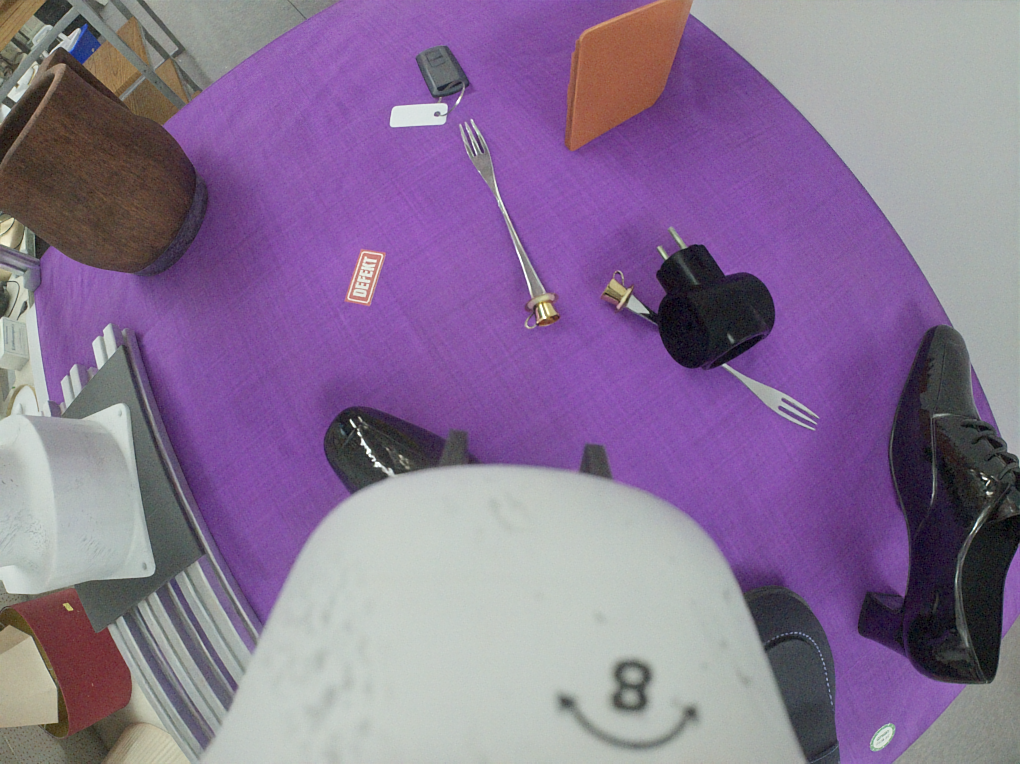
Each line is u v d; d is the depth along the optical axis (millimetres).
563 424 265
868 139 240
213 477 275
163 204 247
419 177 294
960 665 131
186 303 295
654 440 260
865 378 255
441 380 273
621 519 53
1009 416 222
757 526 249
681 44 300
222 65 1233
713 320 211
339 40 323
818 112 268
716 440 258
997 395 229
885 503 242
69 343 303
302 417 276
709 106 290
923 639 161
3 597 722
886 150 231
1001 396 225
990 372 230
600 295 274
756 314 216
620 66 223
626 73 234
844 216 271
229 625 230
